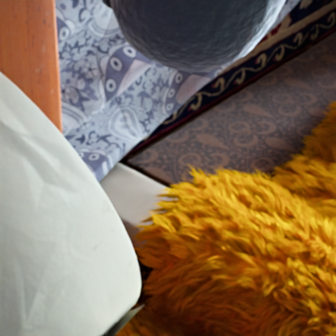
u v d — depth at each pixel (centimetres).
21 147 16.2
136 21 8.7
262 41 137.4
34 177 16.2
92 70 95.4
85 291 17.4
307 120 120.5
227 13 8.3
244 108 124.1
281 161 110.4
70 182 16.6
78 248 16.9
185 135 117.0
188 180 106.5
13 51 26.6
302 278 74.0
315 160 106.3
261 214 89.1
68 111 93.8
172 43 8.7
